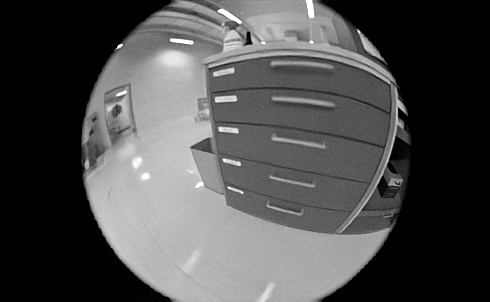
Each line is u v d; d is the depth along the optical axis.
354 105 0.239
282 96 0.345
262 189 0.559
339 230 0.440
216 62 0.382
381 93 0.152
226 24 0.333
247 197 0.639
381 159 0.229
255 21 3.887
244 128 0.460
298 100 0.295
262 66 0.325
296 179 0.449
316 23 2.727
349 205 0.366
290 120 0.367
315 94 0.293
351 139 0.287
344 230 0.443
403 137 0.118
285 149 0.419
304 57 0.267
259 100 0.385
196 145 0.940
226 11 2.143
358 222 0.439
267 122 0.408
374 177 0.265
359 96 0.217
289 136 0.392
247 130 0.458
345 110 0.263
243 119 0.445
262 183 0.541
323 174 0.386
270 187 0.530
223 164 0.607
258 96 0.380
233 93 0.415
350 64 0.185
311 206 0.471
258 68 0.333
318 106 0.305
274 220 0.631
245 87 0.385
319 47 0.204
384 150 0.212
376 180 0.260
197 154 0.847
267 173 0.503
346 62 0.190
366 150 0.264
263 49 0.283
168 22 1.909
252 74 0.352
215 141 0.562
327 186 0.394
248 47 0.297
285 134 0.396
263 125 0.423
